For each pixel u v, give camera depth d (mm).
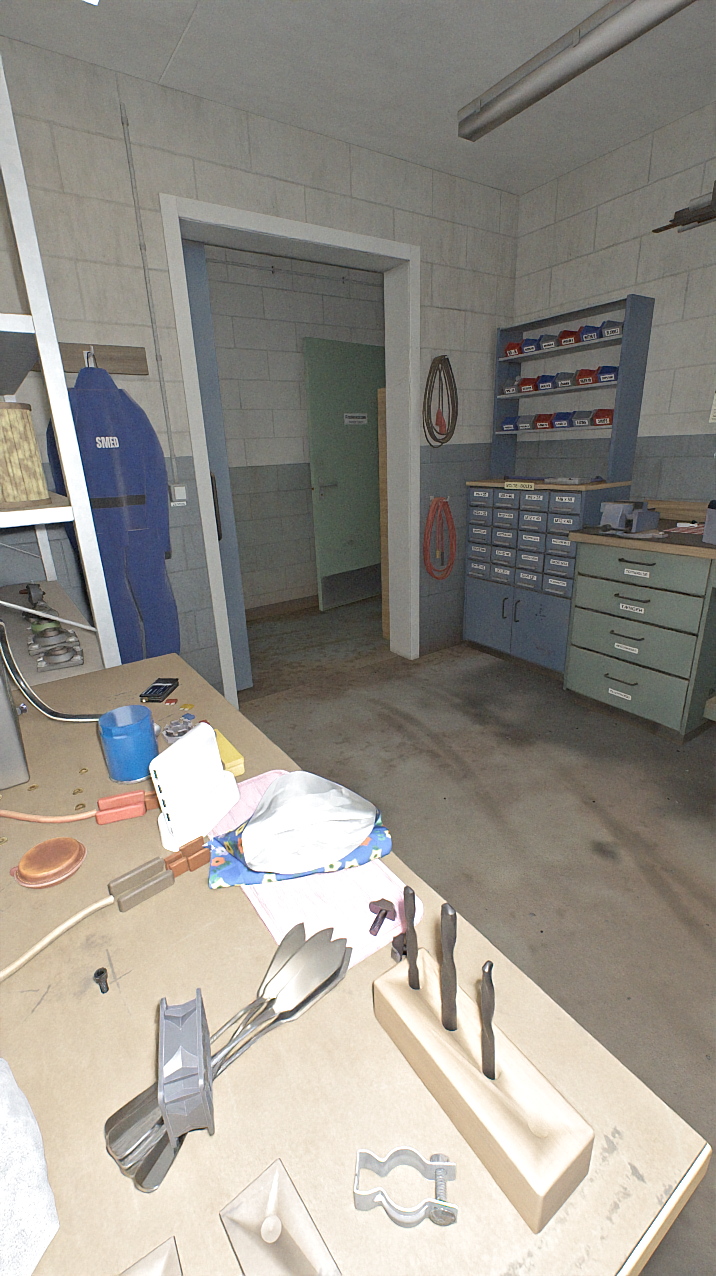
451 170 2708
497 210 2962
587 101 2197
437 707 2830
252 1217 302
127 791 700
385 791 2162
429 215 2739
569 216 2819
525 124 2340
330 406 4146
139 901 519
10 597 1887
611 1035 1248
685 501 2657
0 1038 407
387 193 2584
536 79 1934
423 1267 285
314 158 2357
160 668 1098
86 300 2030
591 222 2735
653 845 1819
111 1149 328
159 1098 303
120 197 2008
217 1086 370
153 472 2215
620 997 1332
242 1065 382
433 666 3352
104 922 504
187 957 466
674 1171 318
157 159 2041
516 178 2820
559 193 2835
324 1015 413
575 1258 286
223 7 1656
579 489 2663
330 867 536
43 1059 391
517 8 1708
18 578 2137
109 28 1719
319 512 4299
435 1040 355
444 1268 284
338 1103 358
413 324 2836
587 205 2733
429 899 515
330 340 4014
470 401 3202
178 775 576
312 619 4372
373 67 1947
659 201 2470
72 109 1869
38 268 966
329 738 2573
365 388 4343
